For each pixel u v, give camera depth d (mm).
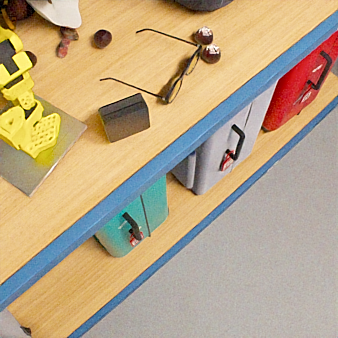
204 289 1581
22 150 744
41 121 753
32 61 798
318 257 1620
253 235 1655
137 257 1527
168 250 1538
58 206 720
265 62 825
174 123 776
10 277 677
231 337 1515
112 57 830
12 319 1355
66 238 701
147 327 1531
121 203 727
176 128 772
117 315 1547
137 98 683
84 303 1466
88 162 749
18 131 689
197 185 1479
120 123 688
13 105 783
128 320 1540
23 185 725
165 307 1557
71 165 747
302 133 1705
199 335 1519
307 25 861
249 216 1683
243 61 826
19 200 724
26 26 864
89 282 1494
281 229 1663
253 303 1560
